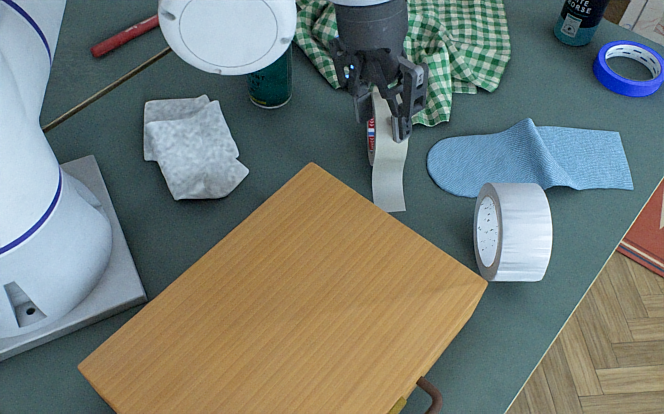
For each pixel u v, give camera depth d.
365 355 0.557
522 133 0.786
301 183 0.670
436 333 0.571
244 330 0.568
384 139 0.717
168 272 0.685
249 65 0.469
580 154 0.798
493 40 0.932
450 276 0.607
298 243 0.625
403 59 0.637
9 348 0.610
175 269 0.688
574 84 0.881
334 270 0.607
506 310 0.669
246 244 0.622
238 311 0.579
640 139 0.822
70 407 0.596
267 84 0.799
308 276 0.603
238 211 0.736
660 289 1.552
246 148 0.795
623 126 0.835
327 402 0.531
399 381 0.543
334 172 0.775
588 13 0.873
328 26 0.874
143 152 0.787
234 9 0.426
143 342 0.558
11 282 0.591
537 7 0.984
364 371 0.548
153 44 0.909
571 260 0.708
